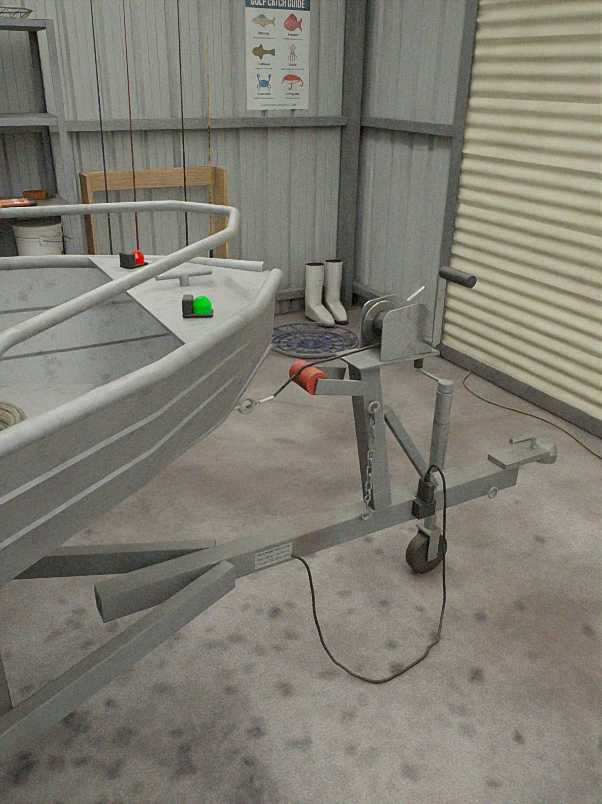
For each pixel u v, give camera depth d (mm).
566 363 3332
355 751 1718
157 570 1708
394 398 3587
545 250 3292
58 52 3573
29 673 1924
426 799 1607
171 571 1705
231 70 4054
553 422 3366
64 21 3543
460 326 3937
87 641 2035
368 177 4593
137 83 3836
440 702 1856
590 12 2847
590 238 3073
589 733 1775
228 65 4011
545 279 3331
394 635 2075
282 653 2004
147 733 1756
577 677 1940
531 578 2319
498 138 3412
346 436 3205
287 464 2969
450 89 3778
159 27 3758
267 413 3408
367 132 4505
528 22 3132
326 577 2308
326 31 4215
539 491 2805
